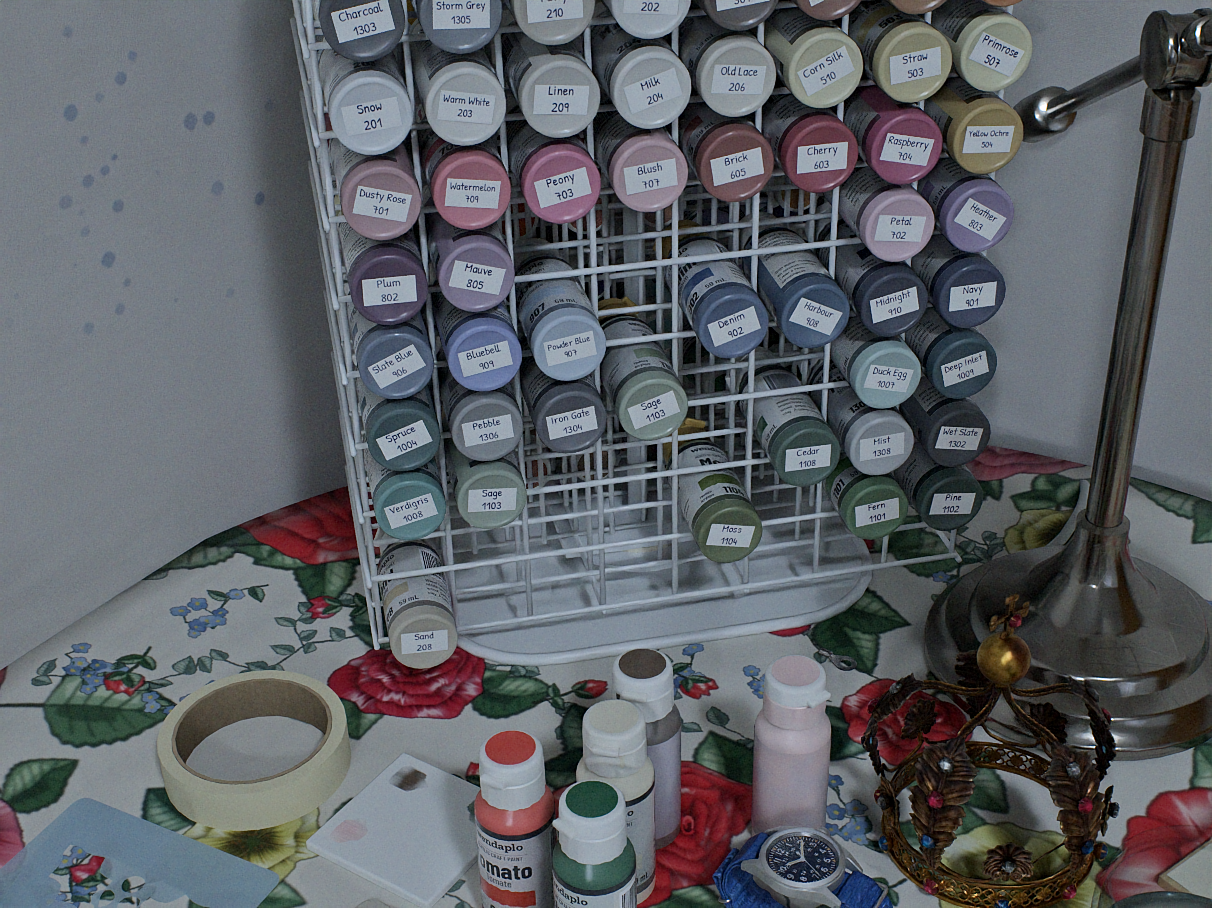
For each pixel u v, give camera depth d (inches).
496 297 30.31
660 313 34.22
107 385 36.51
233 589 38.68
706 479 34.74
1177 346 43.22
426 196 32.55
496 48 29.32
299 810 32.36
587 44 29.63
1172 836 31.48
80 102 33.73
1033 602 34.83
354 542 40.21
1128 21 40.21
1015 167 43.64
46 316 34.60
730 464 34.79
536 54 28.65
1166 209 30.17
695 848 31.50
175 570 39.36
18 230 33.40
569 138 29.59
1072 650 33.84
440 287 29.97
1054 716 31.86
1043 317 45.13
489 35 27.77
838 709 34.77
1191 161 40.83
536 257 32.82
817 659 36.18
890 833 31.11
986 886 29.68
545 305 31.19
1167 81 28.69
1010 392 46.80
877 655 36.25
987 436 34.22
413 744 34.15
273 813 32.08
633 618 37.31
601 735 28.39
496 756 27.95
